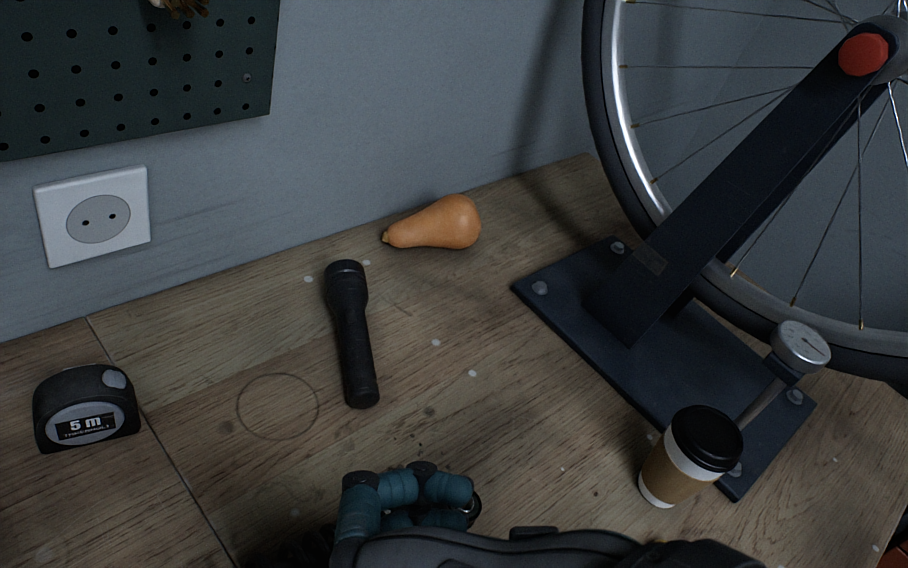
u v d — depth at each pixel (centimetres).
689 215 64.9
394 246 78.5
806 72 123.0
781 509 66.6
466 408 64.9
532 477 61.2
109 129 47.6
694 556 14.2
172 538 48.6
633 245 94.0
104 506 48.9
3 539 45.5
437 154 82.2
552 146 101.8
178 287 65.8
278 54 56.1
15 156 44.2
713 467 55.3
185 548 48.3
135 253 60.0
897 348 58.8
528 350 73.0
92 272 58.1
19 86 41.5
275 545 50.3
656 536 60.2
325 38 58.4
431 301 74.4
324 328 67.2
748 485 66.1
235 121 57.8
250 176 63.3
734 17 116.3
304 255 74.0
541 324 76.7
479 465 60.6
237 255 69.5
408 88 70.3
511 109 86.8
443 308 74.1
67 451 51.0
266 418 58.0
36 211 49.8
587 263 85.7
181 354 60.3
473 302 76.2
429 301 74.3
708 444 56.0
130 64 45.4
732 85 133.9
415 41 66.3
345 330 64.0
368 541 19.0
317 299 69.8
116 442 52.6
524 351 72.8
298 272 71.9
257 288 68.6
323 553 45.6
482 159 90.3
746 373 78.6
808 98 53.6
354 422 60.2
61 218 51.0
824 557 63.7
